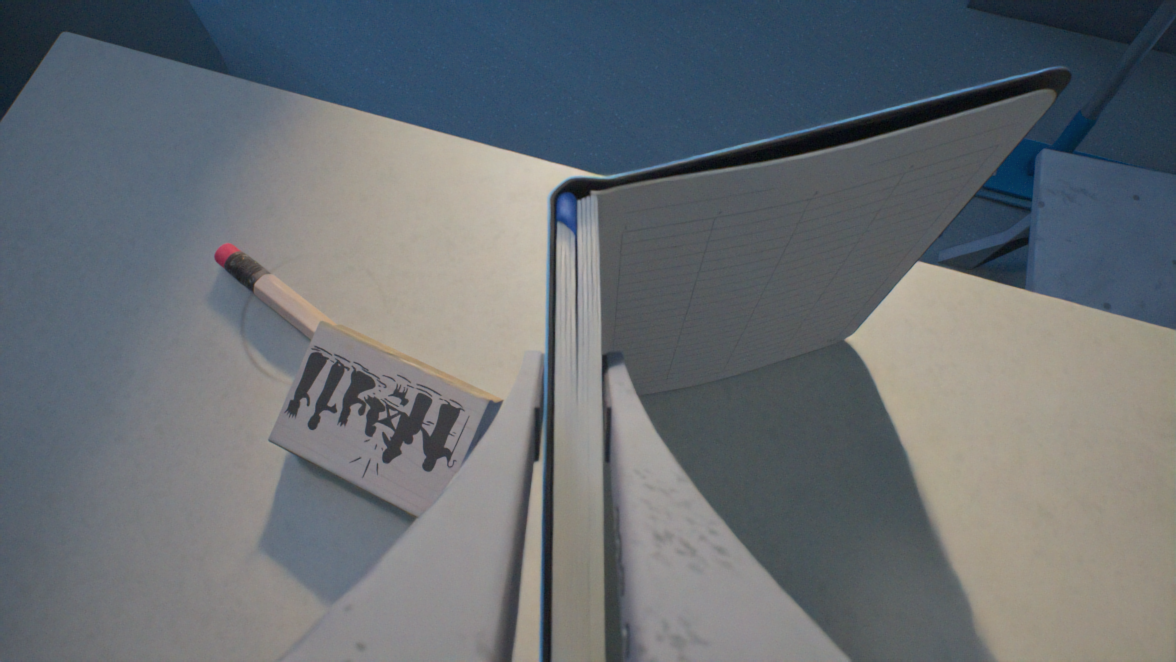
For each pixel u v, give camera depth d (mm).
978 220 1203
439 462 309
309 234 379
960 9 1345
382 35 1347
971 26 1332
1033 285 895
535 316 362
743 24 1342
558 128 1275
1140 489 329
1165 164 1232
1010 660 307
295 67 1326
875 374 349
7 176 393
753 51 1322
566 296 170
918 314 359
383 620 87
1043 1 1290
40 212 385
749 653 83
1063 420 340
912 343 354
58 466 341
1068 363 349
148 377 354
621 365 171
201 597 321
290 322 356
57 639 316
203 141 398
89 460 341
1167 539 322
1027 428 339
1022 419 341
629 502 114
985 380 347
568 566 151
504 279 368
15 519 333
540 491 333
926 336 355
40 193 389
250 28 1357
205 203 386
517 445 131
